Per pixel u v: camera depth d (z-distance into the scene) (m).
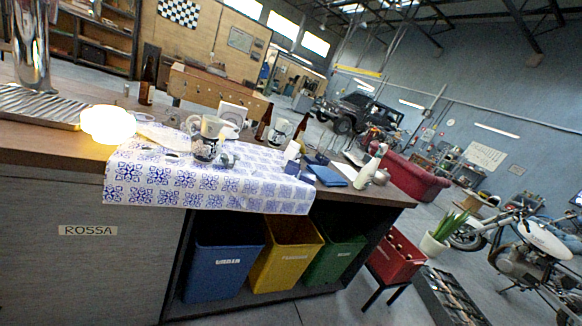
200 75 3.388
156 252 0.805
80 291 0.769
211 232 1.314
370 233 1.531
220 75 5.035
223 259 1.032
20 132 0.532
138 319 0.955
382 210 1.479
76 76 3.590
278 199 0.830
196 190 0.679
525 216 7.461
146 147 0.667
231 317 1.268
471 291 2.490
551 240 2.392
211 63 5.172
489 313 2.256
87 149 0.573
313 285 1.541
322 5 15.181
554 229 4.384
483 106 9.155
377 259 1.648
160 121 0.908
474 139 9.235
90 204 0.629
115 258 0.753
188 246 1.204
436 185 4.528
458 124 9.854
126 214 0.686
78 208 0.623
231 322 1.244
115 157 0.578
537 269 2.573
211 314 1.241
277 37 17.002
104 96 0.912
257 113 3.301
